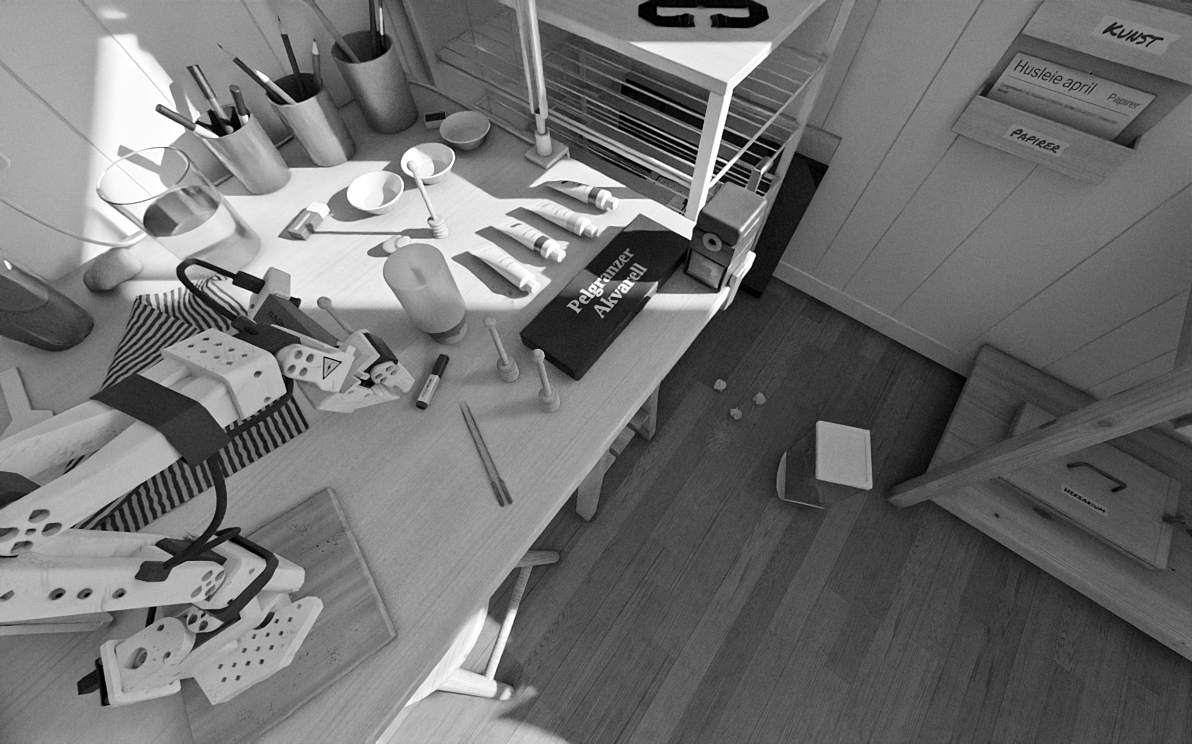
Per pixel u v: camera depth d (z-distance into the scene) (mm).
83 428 230
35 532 196
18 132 502
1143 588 925
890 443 1235
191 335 534
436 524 435
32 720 366
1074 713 957
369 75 628
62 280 577
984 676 988
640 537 1127
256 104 662
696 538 1125
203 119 589
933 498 1055
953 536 1123
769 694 976
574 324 512
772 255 1316
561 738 944
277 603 378
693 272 568
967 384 1144
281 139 712
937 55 860
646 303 526
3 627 321
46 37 483
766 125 703
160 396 244
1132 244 881
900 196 1084
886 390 1308
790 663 1002
